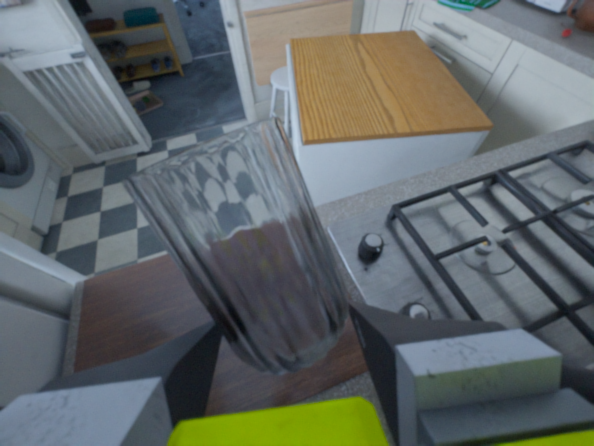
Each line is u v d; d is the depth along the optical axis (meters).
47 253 1.504
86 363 0.352
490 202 0.481
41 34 1.339
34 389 0.318
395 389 0.076
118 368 0.079
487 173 0.479
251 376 0.337
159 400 0.068
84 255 1.488
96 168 1.903
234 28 1.597
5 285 0.325
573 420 0.057
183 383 0.081
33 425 0.059
